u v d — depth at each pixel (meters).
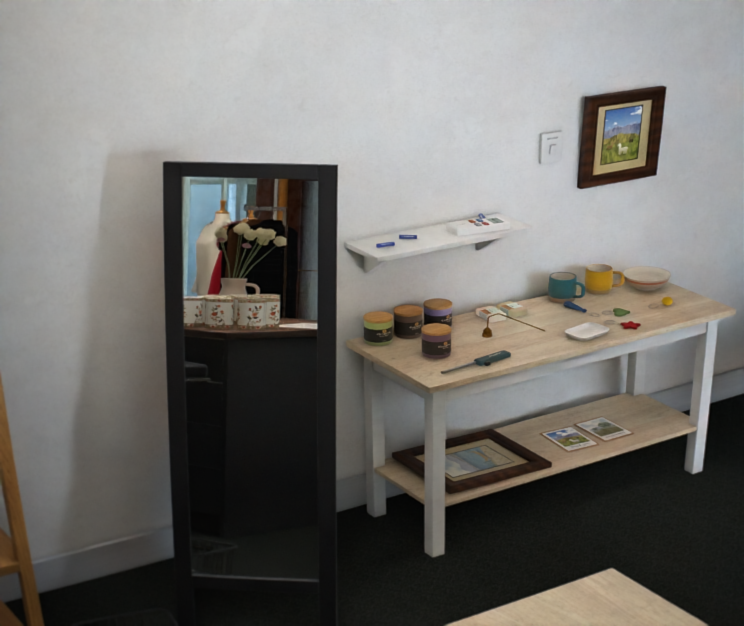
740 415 5.543
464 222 4.577
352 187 4.417
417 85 4.413
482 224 4.571
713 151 5.186
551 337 4.609
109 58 3.849
